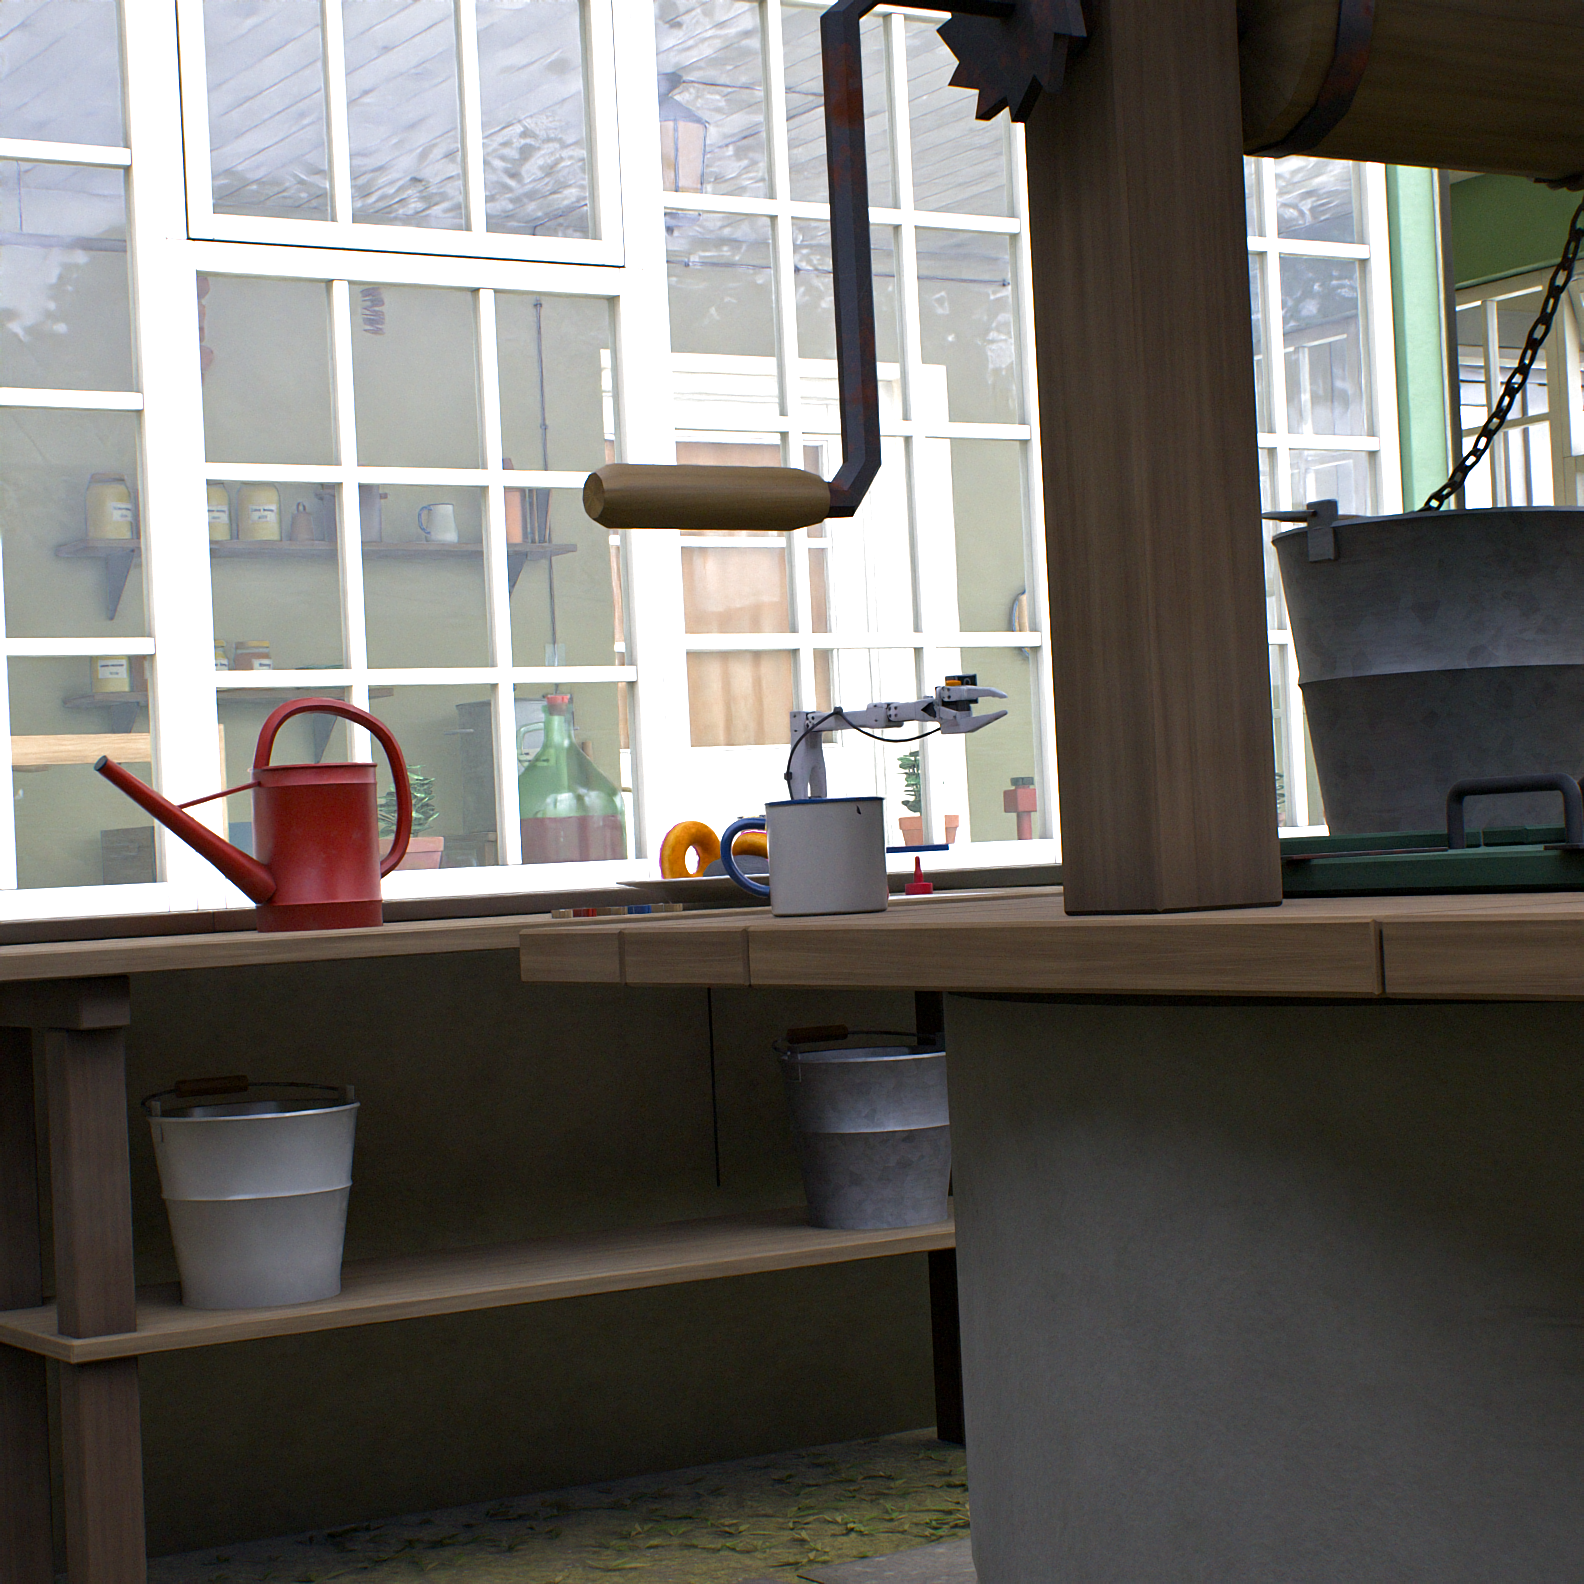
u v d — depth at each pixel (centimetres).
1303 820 533.7
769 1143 470.4
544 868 457.5
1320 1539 168.0
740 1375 466.0
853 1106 427.2
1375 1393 165.5
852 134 171.1
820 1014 476.0
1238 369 180.0
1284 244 537.0
